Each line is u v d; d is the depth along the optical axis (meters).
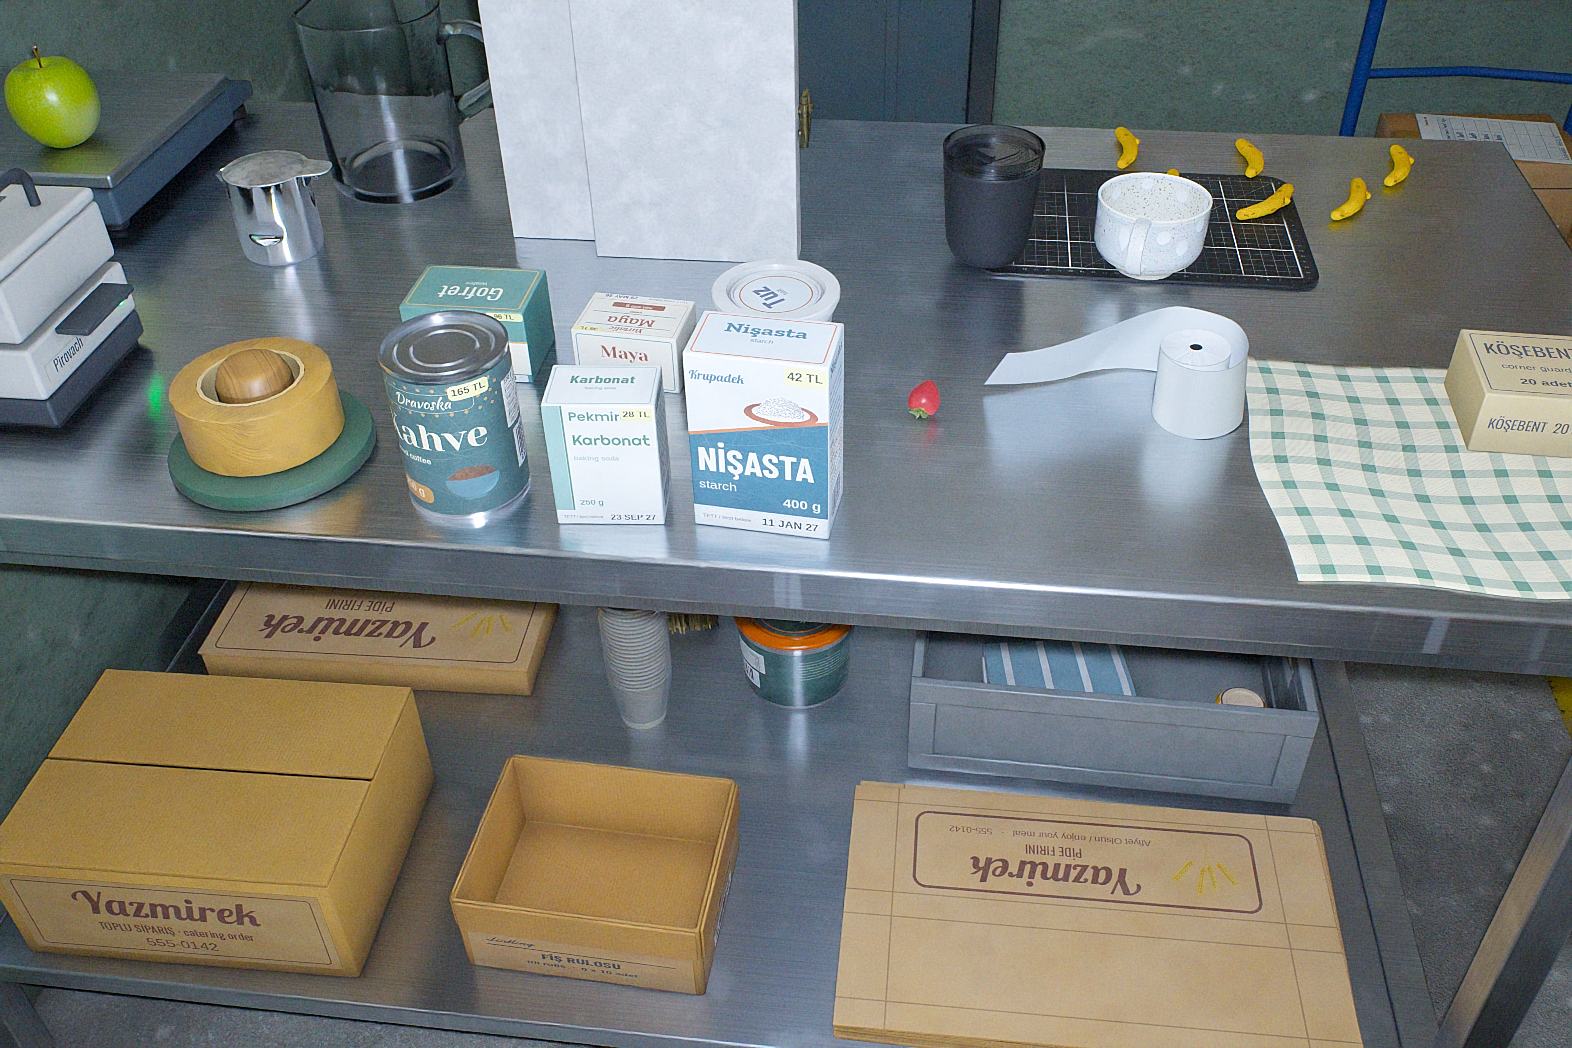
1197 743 1.568
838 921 1.503
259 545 0.993
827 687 1.731
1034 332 1.175
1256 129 2.568
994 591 0.933
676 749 1.699
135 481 1.036
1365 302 1.203
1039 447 1.048
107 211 1.322
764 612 1.034
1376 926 1.485
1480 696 2.069
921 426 1.072
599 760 1.687
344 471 1.025
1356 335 1.162
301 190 1.265
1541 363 1.030
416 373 0.929
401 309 1.101
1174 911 1.452
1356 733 1.698
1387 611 0.903
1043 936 1.431
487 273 1.139
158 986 1.463
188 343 1.188
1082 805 1.563
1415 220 1.319
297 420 0.999
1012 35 2.519
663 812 1.562
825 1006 1.424
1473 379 1.030
